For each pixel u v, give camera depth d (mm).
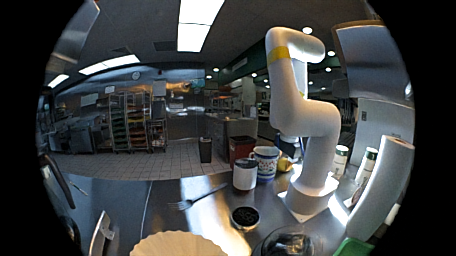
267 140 4205
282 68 184
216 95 3057
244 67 2818
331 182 215
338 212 163
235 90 6180
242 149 1988
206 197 314
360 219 68
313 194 194
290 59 180
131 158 2326
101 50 1180
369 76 223
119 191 253
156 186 335
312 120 174
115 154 2374
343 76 2757
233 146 2043
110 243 67
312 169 211
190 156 2789
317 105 179
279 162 432
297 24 1230
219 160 2615
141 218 187
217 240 170
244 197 314
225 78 4085
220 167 2292
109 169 1610
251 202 291
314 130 183
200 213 248
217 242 165
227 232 193
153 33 1498
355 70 299
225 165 2379
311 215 193
